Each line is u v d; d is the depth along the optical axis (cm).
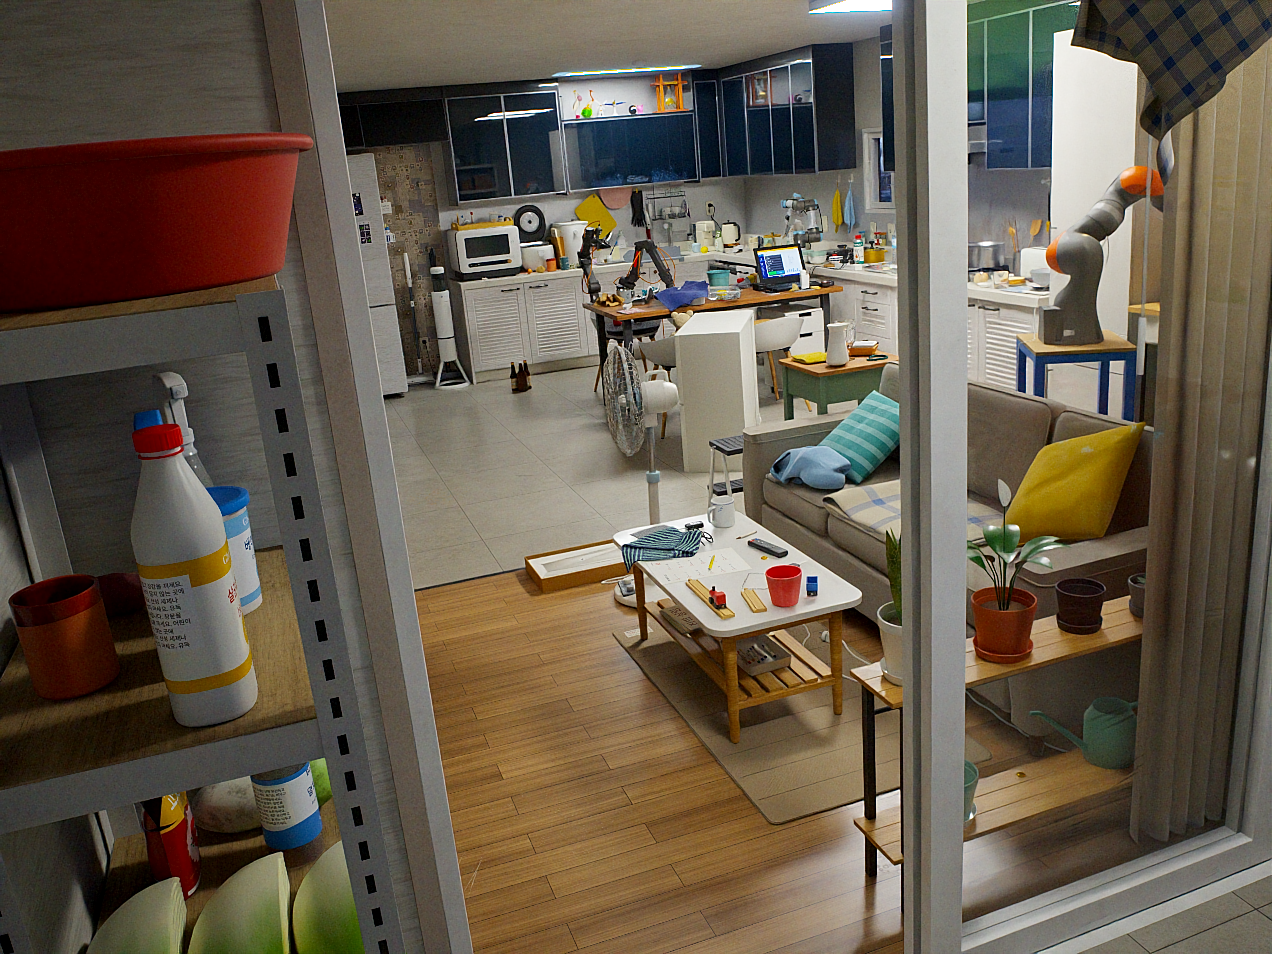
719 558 345.6
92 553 136.4
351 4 414.0
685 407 571.5
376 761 157.2
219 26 126.5
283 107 130.8
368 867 99.7
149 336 82.2
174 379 121.4
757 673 321.4
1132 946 221.3
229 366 136.6
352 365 141.5
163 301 87.9
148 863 137.5
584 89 901.1
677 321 653.5
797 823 273.2
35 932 105.4
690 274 914.7
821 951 228.6
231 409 138.0
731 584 324.3
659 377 838.3
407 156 866.1
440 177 878.9
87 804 89.5
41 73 121.4
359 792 97.5
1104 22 117.6
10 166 81.9
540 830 279.6
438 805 162.0
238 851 138.7
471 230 849.7
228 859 137.2
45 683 100.7
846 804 279.0
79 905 123.0
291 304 137.3
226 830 141.2
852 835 266.4
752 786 290.0
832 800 280.5
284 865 129.9
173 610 90.5
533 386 846.0
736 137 891.5
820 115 766.9
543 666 371.7
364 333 141.0
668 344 639.9
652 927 240.4
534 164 869.1
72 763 89.9
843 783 287.6
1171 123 114.6
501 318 868.0
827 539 386.3
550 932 241.6
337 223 136.4
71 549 135.4
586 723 331.4
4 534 121.6
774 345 669.9
